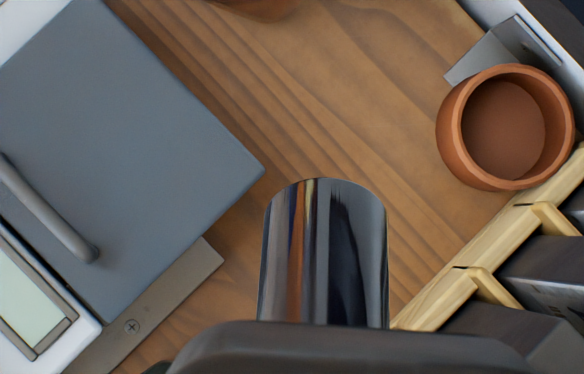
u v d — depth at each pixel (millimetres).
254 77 581
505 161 588
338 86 585
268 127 580
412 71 590
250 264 576
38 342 491
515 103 590
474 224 590
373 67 588
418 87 590
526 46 568
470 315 528
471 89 557
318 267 306
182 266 570
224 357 132
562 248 500
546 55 560
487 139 588
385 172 586
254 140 579
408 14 591
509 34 576
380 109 587
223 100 578
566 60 554
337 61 586
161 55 576
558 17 309
